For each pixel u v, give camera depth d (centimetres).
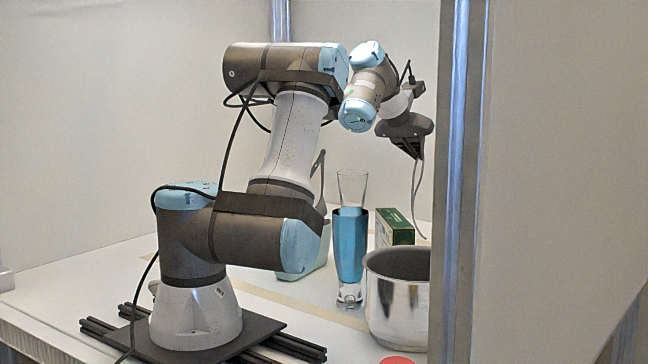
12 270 108.3
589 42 65.4
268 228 75.7
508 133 50.5
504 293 54.7
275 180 78.1
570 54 60.8
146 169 137.7
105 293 107.2
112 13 125.9
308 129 82.3
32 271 117.6
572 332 76.1
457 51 48.1
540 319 64.5
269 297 105.3
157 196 81.2
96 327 90.0
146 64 134.0
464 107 49.1
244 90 89.8
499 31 46.3
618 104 79.5
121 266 120.1
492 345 54.0
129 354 78.8
